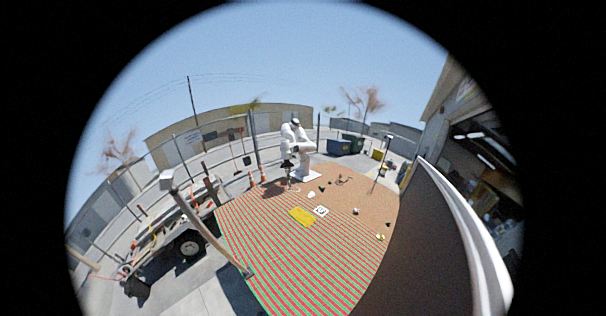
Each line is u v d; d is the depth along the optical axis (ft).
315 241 2.334
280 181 4.050
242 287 3.861
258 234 2.479
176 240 3.358
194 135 5.175
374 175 10.807
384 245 2.154
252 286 1.723
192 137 5.156
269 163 12.515
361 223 2.626
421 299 0.382
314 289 1.693
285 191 3.583
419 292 0.448
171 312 2.386
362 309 1.123
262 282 1.781
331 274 1.852
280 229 2.565
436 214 0.691
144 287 2.286
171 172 0.460
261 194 3.520
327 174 4.449
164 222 3.712
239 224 2.688
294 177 4.168
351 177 4.274
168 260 4.197
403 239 1.427
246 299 3.547
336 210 2.952
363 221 2.670
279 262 2.043
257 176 10.151
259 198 3.378
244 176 10.413
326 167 4.998
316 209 2.984
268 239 2.389
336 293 1.616
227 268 4.368
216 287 3.727
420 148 9.026
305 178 4.067
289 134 3.062
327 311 1.426
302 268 1.957
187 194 4.604
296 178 4.113
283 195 3.436
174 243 3.329
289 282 1.789
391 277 1.074
